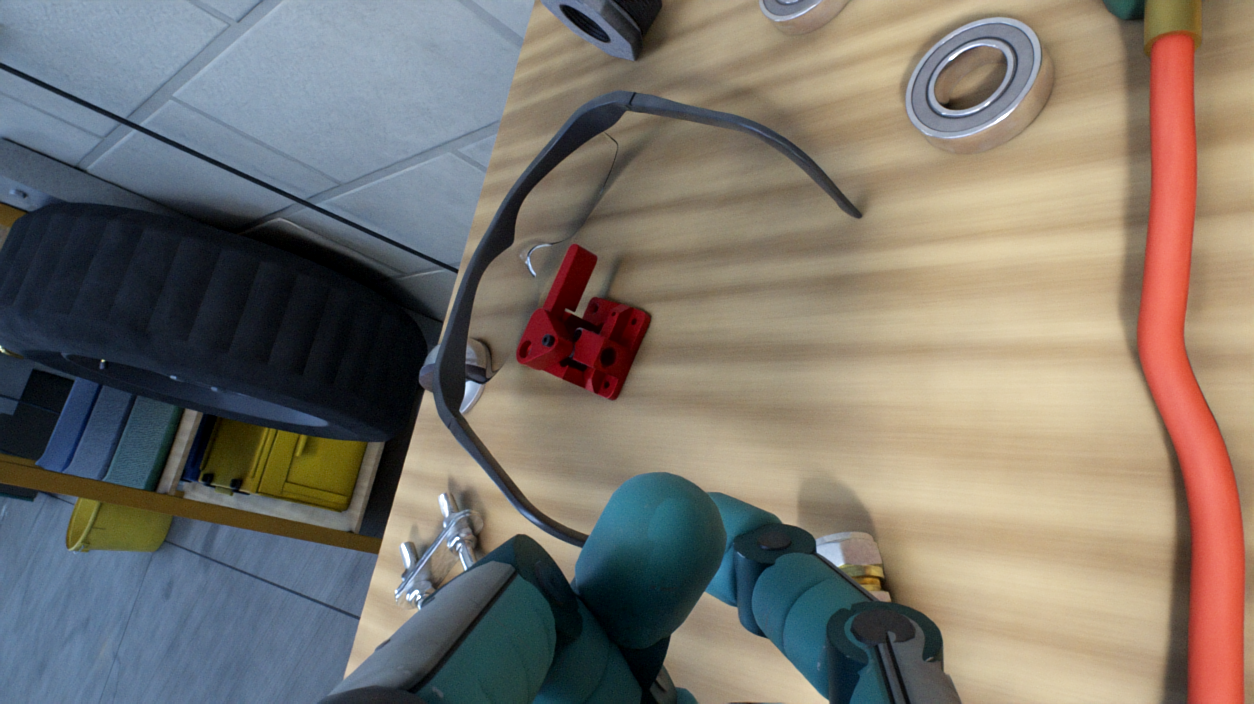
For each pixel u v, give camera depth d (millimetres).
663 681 149
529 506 304
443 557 404
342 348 1165
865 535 251
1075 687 211
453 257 1215
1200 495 198
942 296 275
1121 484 220
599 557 136
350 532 1834
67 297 1041
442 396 382
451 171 934
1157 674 200
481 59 705
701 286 357
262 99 861
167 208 1259
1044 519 230
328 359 1143
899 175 304
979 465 247
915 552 252
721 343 337
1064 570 222
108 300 1038
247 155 1012
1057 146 265
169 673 2560
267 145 974
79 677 3119
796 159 291
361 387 1199
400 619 427
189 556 2775
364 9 672
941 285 277
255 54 776
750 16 397
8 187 1160
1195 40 231
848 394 287
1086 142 259
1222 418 209
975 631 232
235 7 706
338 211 1132
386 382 1251
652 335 368
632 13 423
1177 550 206
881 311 290
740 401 320
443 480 444
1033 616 224
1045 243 257
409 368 1315
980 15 303
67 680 3203
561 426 390
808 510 283
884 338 285
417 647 88
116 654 2933
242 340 1072
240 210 1212
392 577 446
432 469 455
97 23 782
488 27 660
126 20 766
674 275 371
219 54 793
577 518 361
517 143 515
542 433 398
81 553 3661
